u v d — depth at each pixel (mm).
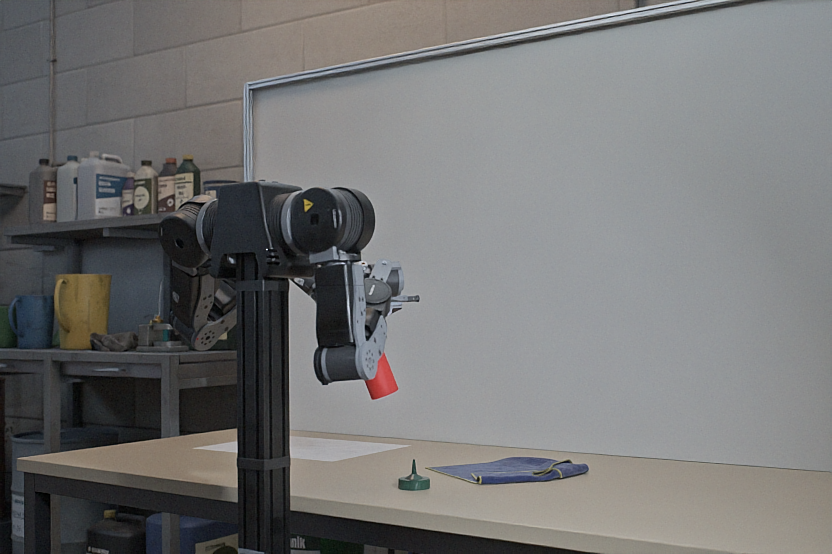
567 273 2315
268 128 2865
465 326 2471
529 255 2373
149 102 4142
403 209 2586
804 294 2012
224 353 3398
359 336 1569
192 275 1792
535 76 2374
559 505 1681
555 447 2323
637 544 1430
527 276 2375
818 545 1374
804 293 2012
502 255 2415
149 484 2029
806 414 2004
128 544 3488
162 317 4055
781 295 2038
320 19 3647
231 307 1915
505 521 1560
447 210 2509
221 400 3879
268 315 1673
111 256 4235
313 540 3103
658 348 2185
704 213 2133
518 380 2383
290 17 3727
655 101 2201
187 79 4020
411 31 3425
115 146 4253
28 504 2280
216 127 3926
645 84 2215
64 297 3713
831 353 1979
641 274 2212
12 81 4665
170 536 3181
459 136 2493
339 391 2695
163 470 2096
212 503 1938
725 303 2103
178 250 1765
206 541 3394
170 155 4065
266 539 1643
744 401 2076
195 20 4003
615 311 2245
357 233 1586
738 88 2097
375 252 2635
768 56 2062
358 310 1576
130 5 4220
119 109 4244
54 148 4481
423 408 2538
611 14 2243
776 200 2047
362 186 2665
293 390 2789
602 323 2262
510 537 1549
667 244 2179
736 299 2090
